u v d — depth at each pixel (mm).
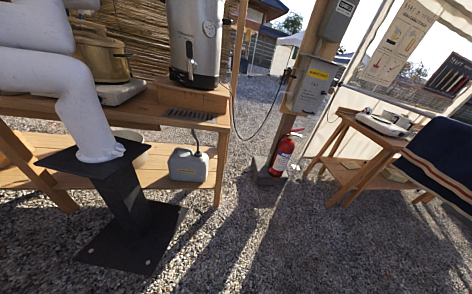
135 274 732
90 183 808
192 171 915
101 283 682
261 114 3121
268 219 1154
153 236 868
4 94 483
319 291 857
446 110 1748
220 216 1079
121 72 620
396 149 939
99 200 966
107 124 485
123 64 623
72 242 772
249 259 904
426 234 1450
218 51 677
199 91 703
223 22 616
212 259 862
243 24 871
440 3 1061
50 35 352
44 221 810
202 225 996
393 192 1920
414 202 1800
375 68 1233
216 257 869
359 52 1137
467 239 1531
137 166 951
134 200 690
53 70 342
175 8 532
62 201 802
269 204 1276
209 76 694
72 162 470
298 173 1742
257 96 4257
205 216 1055
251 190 1349
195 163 889
